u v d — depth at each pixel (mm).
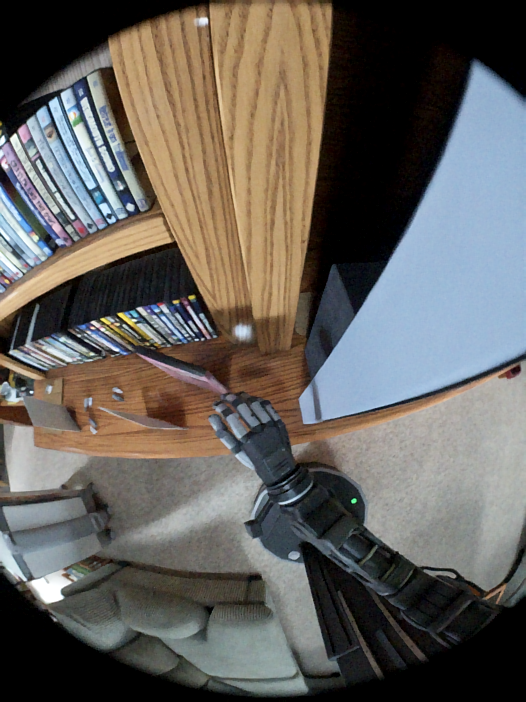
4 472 794
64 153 81
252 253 222
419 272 68
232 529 933
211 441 453
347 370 164
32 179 79
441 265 56
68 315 378
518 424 1037
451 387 71
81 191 131
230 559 853
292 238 210
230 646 274
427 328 70
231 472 1059
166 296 362
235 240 236
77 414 460
